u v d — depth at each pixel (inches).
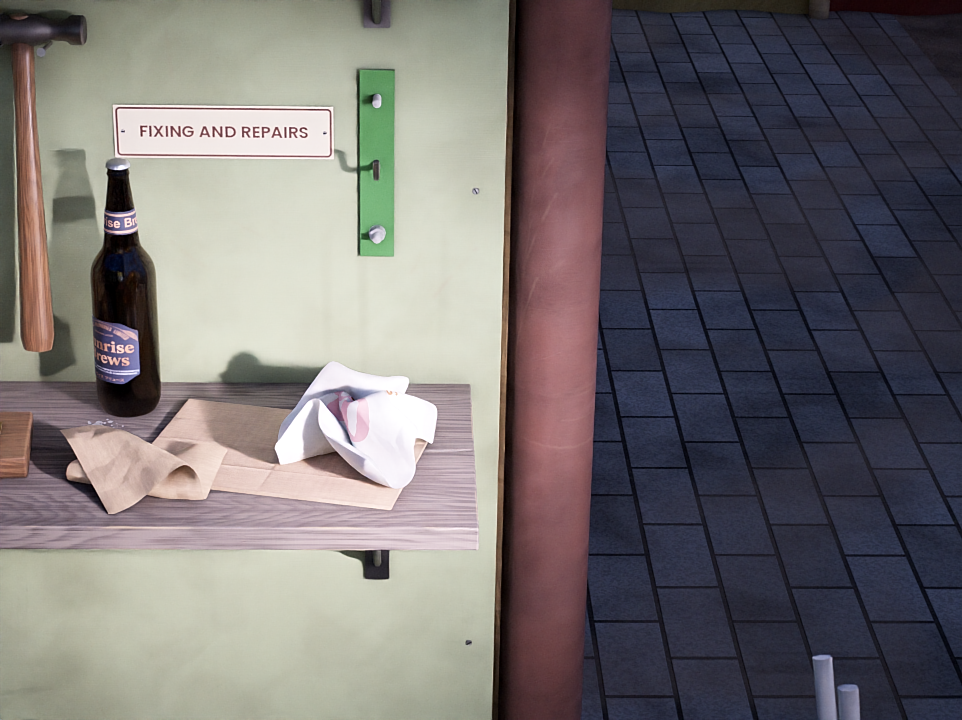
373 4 74.33
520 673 86.54
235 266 79.50
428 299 80.25
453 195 78.65
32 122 75.60
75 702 86.77
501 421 95.42
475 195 78.67
